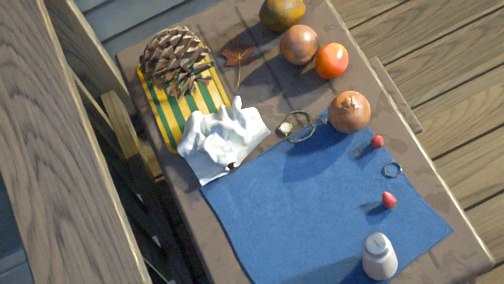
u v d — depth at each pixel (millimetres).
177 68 1476
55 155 1032
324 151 1413
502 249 1815
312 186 1387
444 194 1334
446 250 1291
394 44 2114
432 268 1283
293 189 1392
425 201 1334
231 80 1520
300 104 1466
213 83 1521
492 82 2007
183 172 1451
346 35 1514
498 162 1909
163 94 1532
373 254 1200
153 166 2093
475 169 1913
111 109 1988
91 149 1025
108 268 946
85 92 1798
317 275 1314
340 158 1401
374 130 1413
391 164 1376
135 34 2039
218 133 1438
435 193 1338
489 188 1885
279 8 1482
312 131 1432
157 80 1524
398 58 2101
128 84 1565
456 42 2079
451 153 1944
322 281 1308
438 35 2099
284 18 1488
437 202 1331
